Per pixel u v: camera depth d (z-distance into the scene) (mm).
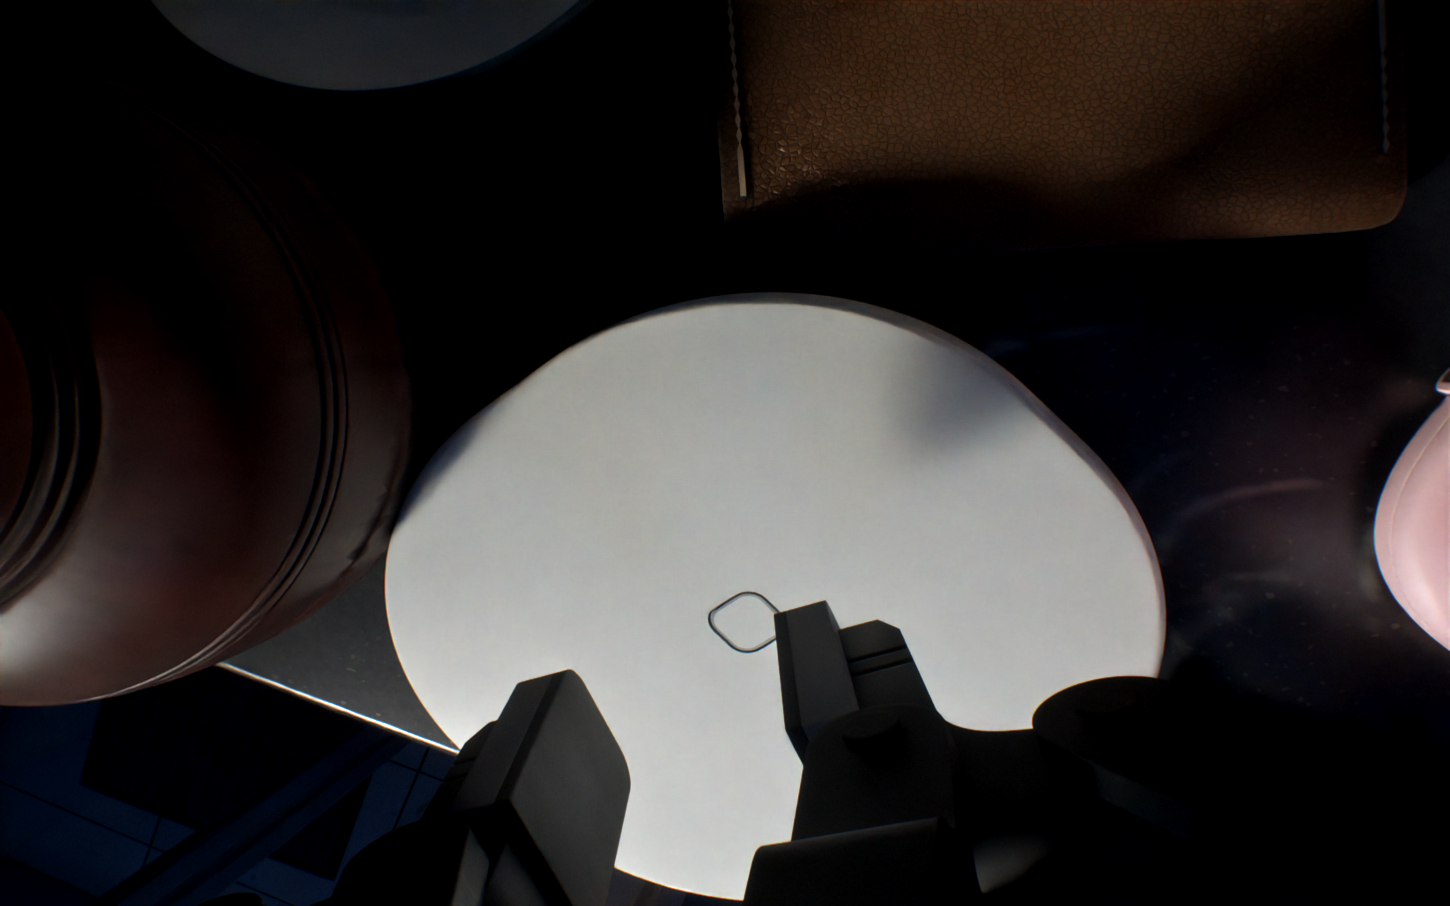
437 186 206
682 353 163
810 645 113
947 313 192
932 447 157
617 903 321
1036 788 79
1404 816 56
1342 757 64
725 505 162
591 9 196
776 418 160
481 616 174
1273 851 59
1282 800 61
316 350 146
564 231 203
